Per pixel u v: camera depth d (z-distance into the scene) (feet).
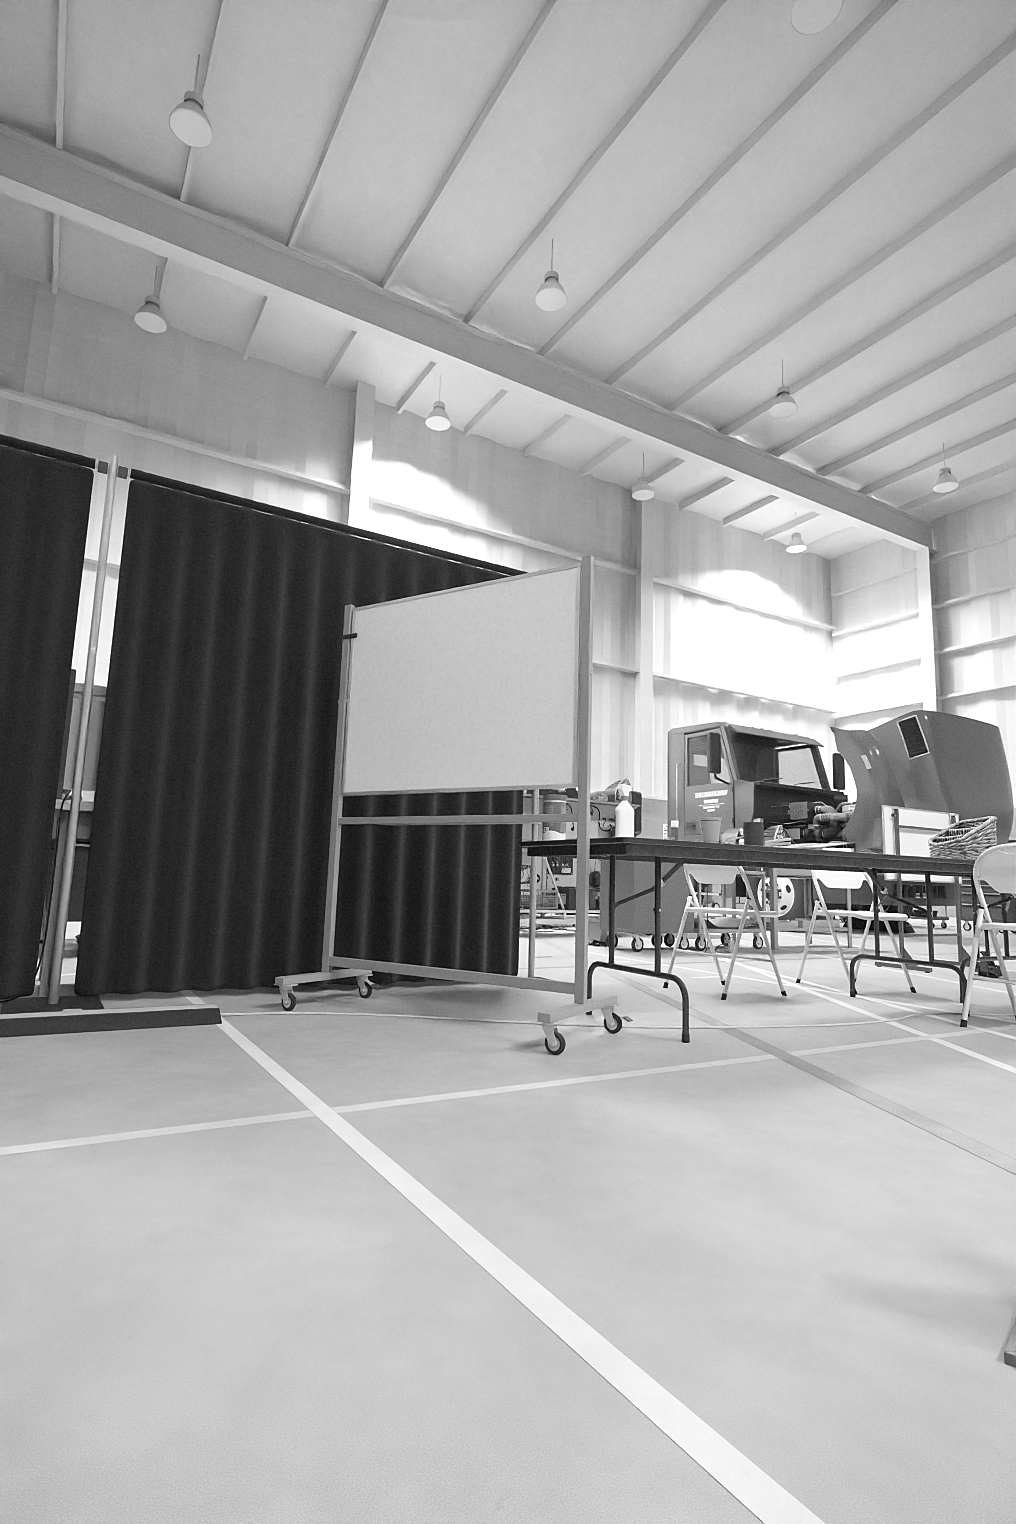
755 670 67.460
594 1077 7.677
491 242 38.618
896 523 63.303
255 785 12.307
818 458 57.067
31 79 31.321
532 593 10.568
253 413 47.460
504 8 28.204
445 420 48.135
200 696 12.014
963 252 38.287
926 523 65.066
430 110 32.055
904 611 67.342
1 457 11.082
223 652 12.386
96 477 42.520
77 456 11.519
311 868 12.722
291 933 12.359
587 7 28.084
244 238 37.879
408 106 31.918
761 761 44.619
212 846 11.908
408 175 35.067
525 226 37.604
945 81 30.240
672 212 36.549
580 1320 3.430
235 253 37.566
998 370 46.832
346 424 50.570
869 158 33.408
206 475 45.533
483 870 14.149
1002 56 28.761
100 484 42.608
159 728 11.660
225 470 46.237
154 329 40.832
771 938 23.943
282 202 36.702
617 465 58.932
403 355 47.240
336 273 40.006
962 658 62.722
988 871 11.582
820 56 29.480
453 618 11.220
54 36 29.663
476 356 44.069
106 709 11.445
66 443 42.087
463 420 53.769
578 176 34.650
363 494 49.055
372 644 11.975
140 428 43.377
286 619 13.012
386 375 49.188
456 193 35.911
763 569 69.657
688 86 30.749
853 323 43.335
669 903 22.141
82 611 41.451
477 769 10.632
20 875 10.595
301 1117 6.131
